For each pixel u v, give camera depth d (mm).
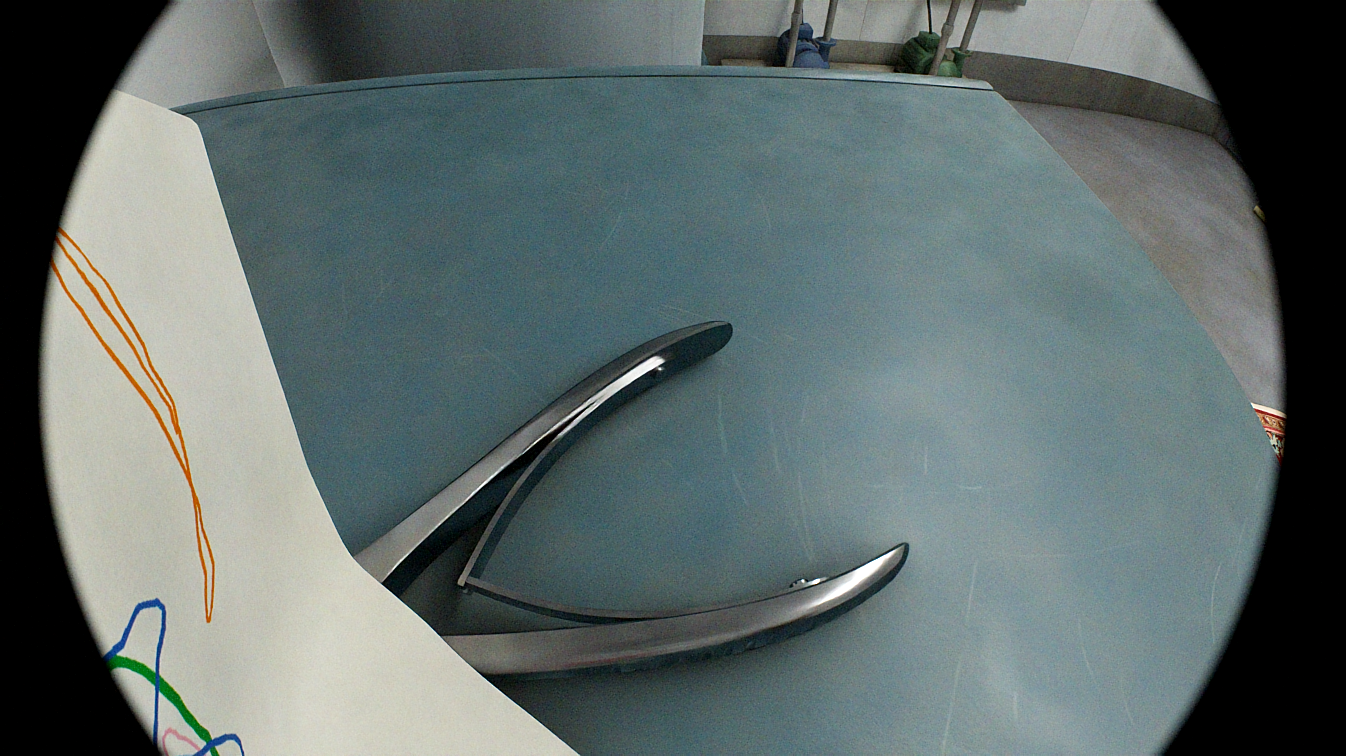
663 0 623
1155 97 2580
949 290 225
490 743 114
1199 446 177
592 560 152
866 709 129
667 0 628
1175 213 2085
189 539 72
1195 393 193
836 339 206
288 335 204
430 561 144
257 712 87
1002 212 263
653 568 151
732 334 207
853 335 208
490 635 122
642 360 173
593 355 199
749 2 2303
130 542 57
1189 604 141
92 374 56
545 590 147
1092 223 262
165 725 55
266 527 100
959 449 176
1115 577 148
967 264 236
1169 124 2705
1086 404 189
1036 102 2666
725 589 148
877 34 2416
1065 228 257
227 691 76
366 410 183
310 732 101
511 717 116
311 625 110
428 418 181
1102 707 126
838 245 242
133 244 70
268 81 620
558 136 298
